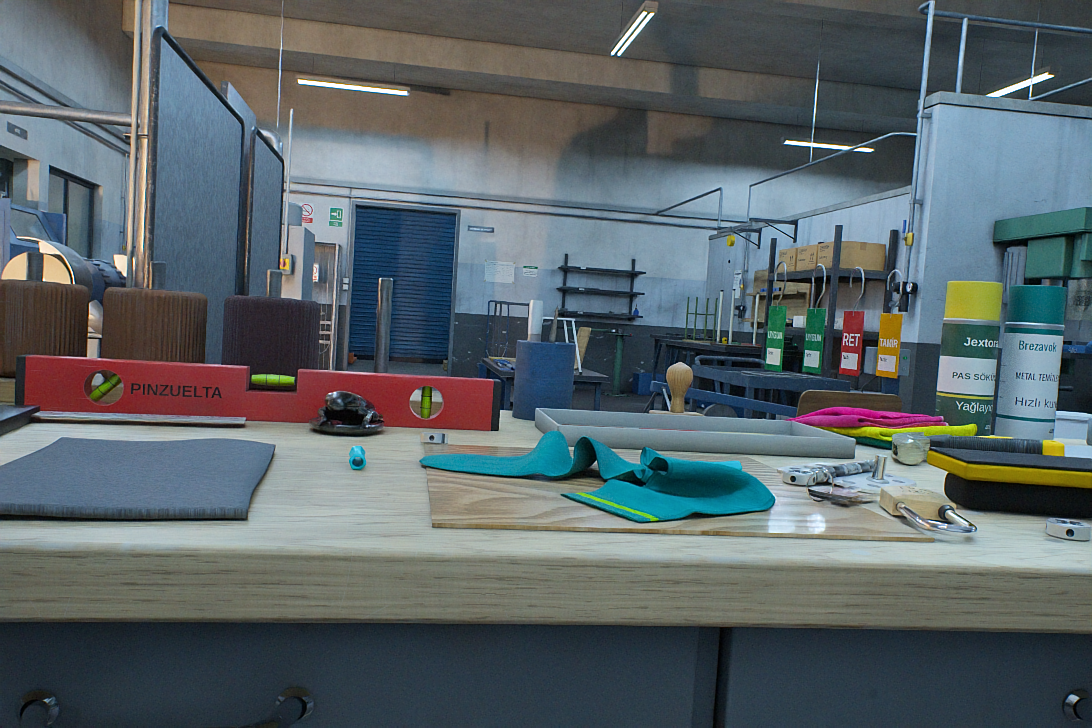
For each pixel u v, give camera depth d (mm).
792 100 10939
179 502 488
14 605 419
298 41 9997
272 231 4777
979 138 4018
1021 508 656
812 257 6917
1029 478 641
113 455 613
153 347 933
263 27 9931
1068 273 3663
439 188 12647
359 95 12398
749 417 4127
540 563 457
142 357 930
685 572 469
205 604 432
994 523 615
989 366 1136
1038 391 1138
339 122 12378
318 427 817
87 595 423
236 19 9882
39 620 421
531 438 885
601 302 13118
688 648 531
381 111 12457
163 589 428
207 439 687
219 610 433
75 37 8441
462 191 12700
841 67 10438
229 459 615
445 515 514
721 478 602
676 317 13311
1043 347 1135
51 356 851
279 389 962
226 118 3641
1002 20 4190
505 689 515
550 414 989
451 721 512
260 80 12184
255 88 12180
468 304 12813
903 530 558
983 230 4050
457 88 12547
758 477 723
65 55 8227
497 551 455
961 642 559
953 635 558
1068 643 571
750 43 9773
